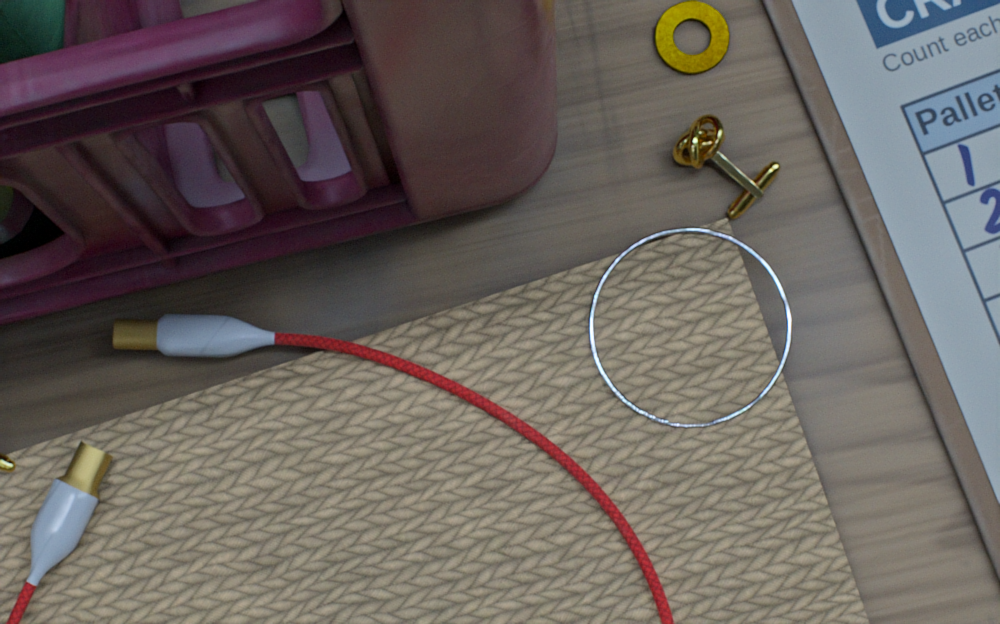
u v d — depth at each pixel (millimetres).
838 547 580
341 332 599
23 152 446
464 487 586
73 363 600
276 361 598
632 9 611
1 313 586
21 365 600
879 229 595
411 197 563
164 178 518
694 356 590
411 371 588
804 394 592
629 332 592
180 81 426
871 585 583
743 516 582
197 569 585
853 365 593
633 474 585
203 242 572
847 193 597
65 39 476
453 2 414
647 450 586
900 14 605
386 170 569
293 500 587
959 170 597
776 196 601
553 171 604
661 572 581
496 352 592
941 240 594
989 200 595
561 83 608
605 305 593
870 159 598
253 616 582
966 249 593
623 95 607
